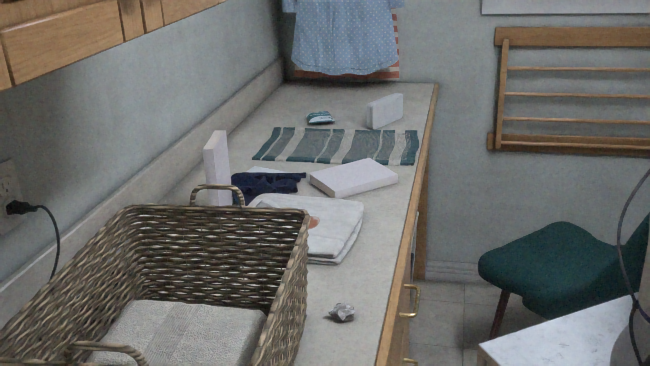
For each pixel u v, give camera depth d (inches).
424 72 99.86
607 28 91.31
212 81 76.18
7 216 42.38
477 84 98.90
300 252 38.70
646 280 33.32
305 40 94.31
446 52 97.94
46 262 45.85
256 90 90.03
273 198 59.50
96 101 52.37
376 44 92.38
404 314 51.71
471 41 96.53
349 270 49.61
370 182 62.91
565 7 91.45
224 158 58.39
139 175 58.62
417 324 101.99
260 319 37.82
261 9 92.85
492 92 98.91
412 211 58.63
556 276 78.42
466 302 107.12
